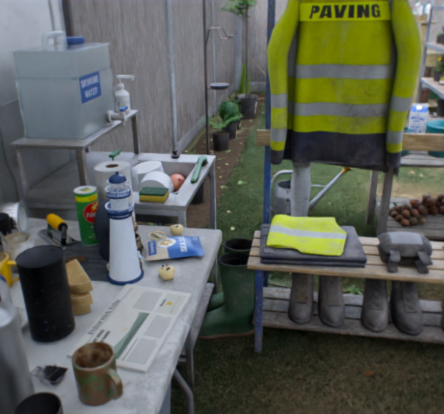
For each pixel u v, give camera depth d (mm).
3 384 854
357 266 1902
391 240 1935
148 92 3787
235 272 2045
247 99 6234
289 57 1817
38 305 1029
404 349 2114
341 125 1858
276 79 1795
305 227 2094
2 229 1429
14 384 866
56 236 1546
